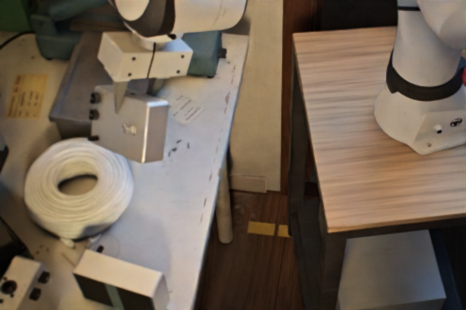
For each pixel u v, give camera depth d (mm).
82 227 1240
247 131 1990
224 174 1825
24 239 1263
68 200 1246
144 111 1168
